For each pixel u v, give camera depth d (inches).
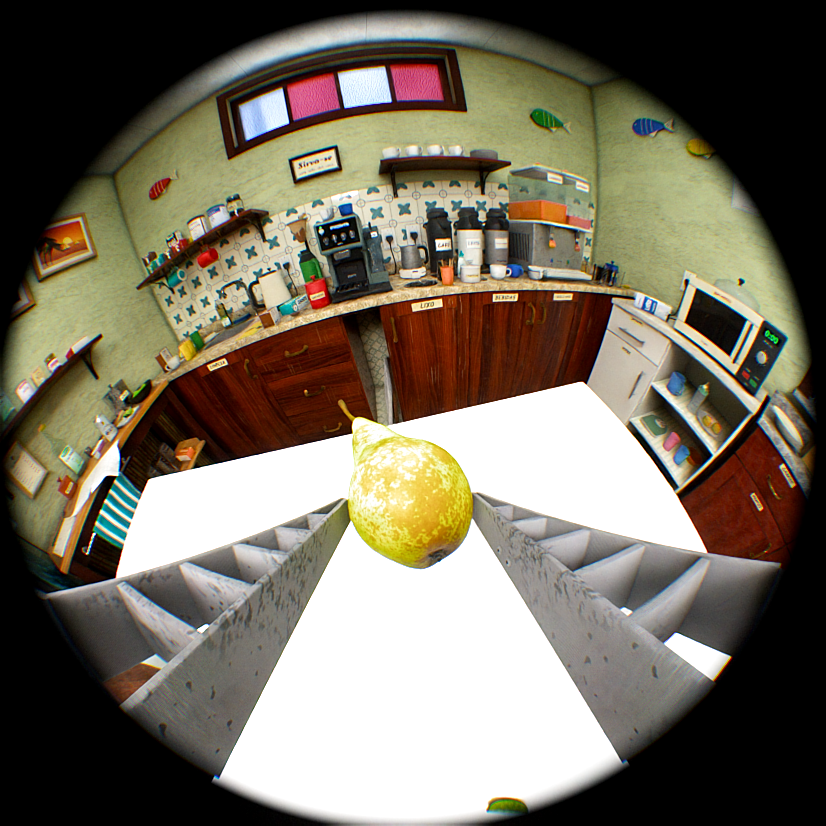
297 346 36.10
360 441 4.78
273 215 31.88
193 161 15.19
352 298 34.90
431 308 35.28
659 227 19.58
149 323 32.96
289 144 21.07
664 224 17.94
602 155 19.89
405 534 2.89
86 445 15.99
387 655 7.27
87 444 16.25
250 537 2.04
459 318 37.09
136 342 29.47
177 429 42.87
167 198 18.35
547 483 12.41
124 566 8.83
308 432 50.78
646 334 25.76
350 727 4.32
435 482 3.20
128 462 19.03
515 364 45.98
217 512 13.61
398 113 19.65
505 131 22.06
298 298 36.27
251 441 50.32
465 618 8.20
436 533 2.91
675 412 30.88
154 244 24.36
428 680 6.18
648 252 25.96
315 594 9.65
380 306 34.63
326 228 25.37
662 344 22.84
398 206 35.64
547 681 4.91
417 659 7.02
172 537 11.82
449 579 9.73
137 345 29.89
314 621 8.56
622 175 19.45
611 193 25.88
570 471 12.59
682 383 21.85
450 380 46.85
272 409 44.45
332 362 39.60
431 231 35.20
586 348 45.26
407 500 3.01
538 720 3.48
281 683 5.78
